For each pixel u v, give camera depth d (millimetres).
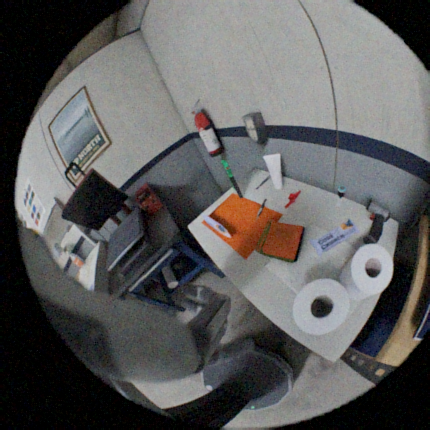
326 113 292
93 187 454
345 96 214
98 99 444
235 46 279
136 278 601
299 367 428
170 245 709
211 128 732
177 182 1206
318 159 426
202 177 1361
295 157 503
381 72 89
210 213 607
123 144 765
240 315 915
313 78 239
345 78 177
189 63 458
